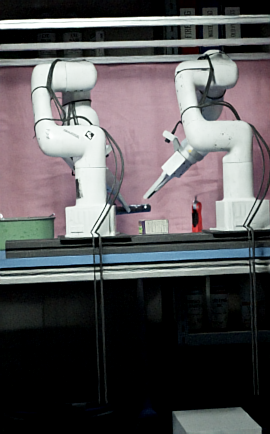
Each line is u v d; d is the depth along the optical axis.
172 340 4.109
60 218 3.732
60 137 2.904
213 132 2.942
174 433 3.358
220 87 3.078
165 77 3.772
